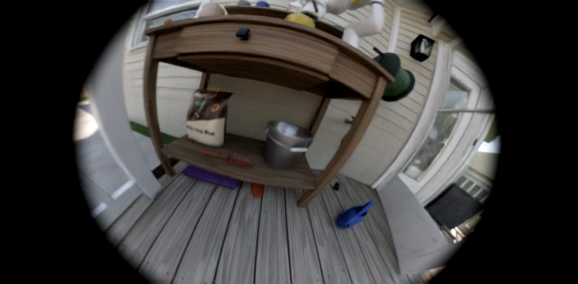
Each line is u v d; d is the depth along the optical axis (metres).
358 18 0.281
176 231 0.164
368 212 0.525
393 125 0.653
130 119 0.487
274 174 0.455
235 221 0.340
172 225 0.175
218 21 0.098
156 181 0.248
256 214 0.416
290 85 0.471
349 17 0.291
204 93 0.406
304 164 0.608
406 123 0.578
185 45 0.117
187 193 0.354
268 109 0.693
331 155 0.930
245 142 0.655
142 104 0.468
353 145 0.325
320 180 0.424
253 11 0.223
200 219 0.272
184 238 0.159
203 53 0.156
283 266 0.183
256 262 0.182
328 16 0.311
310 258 0.227
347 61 0.197
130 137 0.127
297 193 0.639
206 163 0.367
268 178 0.420
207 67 0.271
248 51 0.166
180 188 0.354
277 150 0.448
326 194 0.682
